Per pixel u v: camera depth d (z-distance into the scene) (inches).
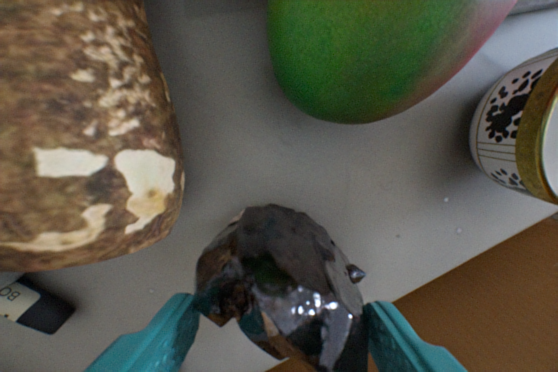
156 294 6.18
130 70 3.03
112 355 2.27
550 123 5.99
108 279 5.90
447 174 6.43
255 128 5.42
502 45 5.70
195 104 5.12
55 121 2.33
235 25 4.84
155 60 3.66
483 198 6.80
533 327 7.05
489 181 6.68
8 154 2.14
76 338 6.20
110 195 2.65
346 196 6.19
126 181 2.80
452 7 2.44
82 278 5.80
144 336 2.54
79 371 6.48
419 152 6.15
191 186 5.57
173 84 4.96
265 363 7.31
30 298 5.25
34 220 2.26
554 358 6.29
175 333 2.85
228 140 5.41
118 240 2.85
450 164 6.36
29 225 2.25
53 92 2.36
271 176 5.77
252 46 4.98
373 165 6.06
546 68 4.11
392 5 2.44
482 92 5.95
